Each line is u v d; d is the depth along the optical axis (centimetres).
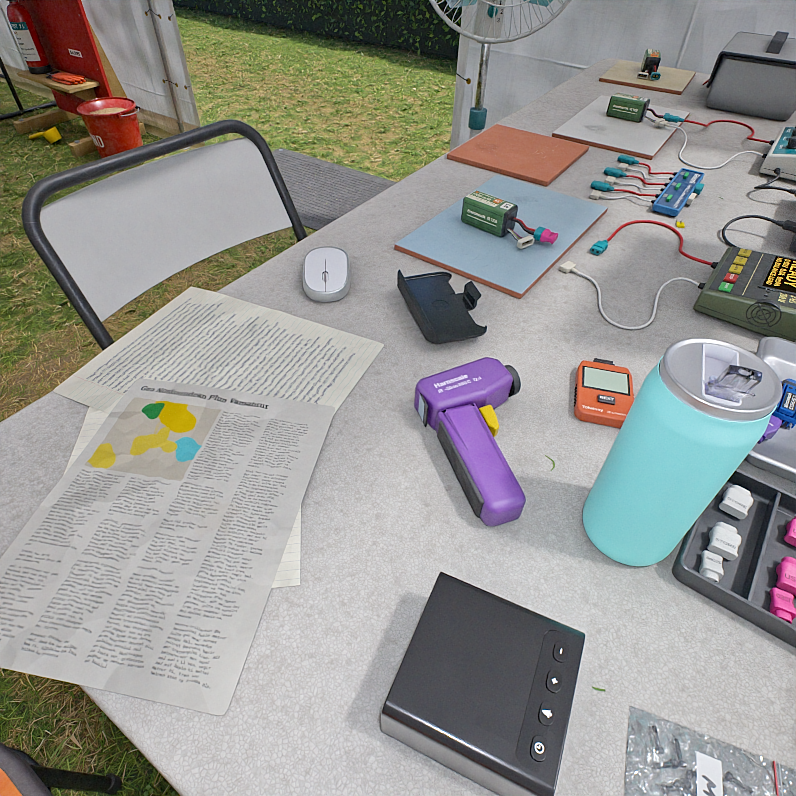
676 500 34.9
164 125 296.2
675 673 36.5
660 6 143.6
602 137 105.3
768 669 36.8
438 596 34.9
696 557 42.2
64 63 284.5
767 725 34.4
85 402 53.4
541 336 62.2
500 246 74.9
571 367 58.5
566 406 54.3
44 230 75.4
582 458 49.6
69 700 100.4
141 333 61.5
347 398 54.6
